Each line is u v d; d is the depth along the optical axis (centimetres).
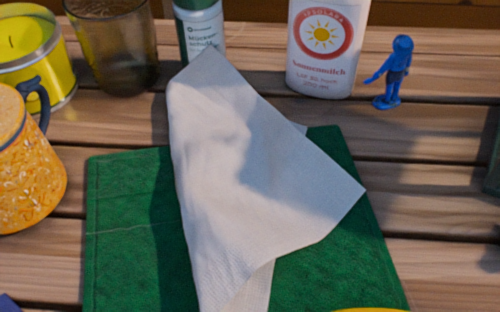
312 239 37.8
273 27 57.1
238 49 54.6
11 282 37.0
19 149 35.2
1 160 34.3
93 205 40.9
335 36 43.0
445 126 46.4
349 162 43.3
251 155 43.5
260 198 40.6
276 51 54.2
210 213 36.1
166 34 56.6
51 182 39.2
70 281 36.9
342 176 40.3
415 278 36.5
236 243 34.3
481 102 48.7
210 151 42.0
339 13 41.2
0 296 36.1
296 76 48.0
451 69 51.7
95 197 41.4
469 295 35.6
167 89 48.8
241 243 34.4
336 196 39.9
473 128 46.2
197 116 46.3
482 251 37.9
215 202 37.9
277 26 57.2
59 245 39.0
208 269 33.8
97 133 46.7
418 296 35.6
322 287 35.8
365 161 45.0
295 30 44.2
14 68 43.6
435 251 37.9
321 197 39.9
